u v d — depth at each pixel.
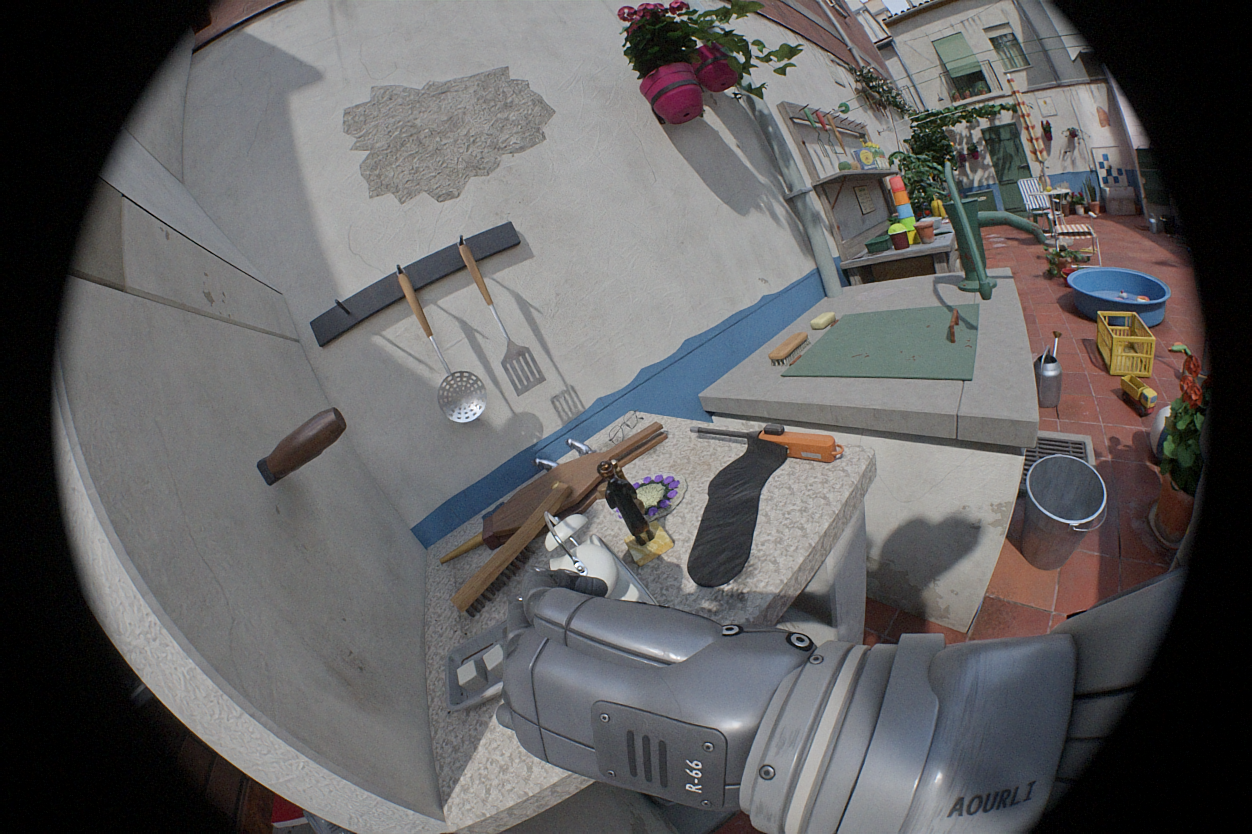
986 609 0.523
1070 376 0.815
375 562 0.402
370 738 0.151
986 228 3.859
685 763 0.056
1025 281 1.735
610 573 0.230
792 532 0.322
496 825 0.138
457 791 0.157
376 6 0.372
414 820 0.113
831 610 0.401
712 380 1.056
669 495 0.477
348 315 0.539
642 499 0.501
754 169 1.135
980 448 0.404
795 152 1.297
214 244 0.239
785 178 1.184
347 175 0.498
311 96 0.382
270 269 0.437
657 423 0.659
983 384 0.417
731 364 1.096
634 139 0.860
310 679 0.144
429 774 0.169
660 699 0.069
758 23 1.205
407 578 0.473
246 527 0.175
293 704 0.108
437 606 0.444
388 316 0.600
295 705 0.109
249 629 0.116
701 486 0.474
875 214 1.834
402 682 0.260
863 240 1.566
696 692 0.067
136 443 0.068
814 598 0.424
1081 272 0.996
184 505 0.106
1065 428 0.693
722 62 0.810
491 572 0.422
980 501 0.425
